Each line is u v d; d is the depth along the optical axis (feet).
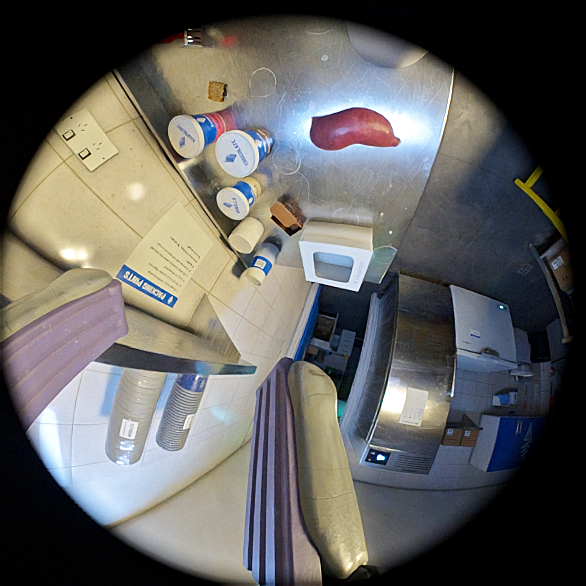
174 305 1.408
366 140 0.461
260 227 1.617
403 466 1.852
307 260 1.470
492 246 1.806
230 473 2.580
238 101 0.482
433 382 2.601
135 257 0.913
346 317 10.648
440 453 2.507
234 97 0.453
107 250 0.679
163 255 1.159
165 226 1.082
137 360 0.398
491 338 2.321
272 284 3.542
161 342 0.633
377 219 1.042
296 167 0.902
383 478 2.849
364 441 2.678
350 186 0.894
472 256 2.458
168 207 1.037
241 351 2.939
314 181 0.968
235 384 2.966
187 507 1.090
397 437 2.298
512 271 1.675
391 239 1.143
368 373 4.778
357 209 1.048
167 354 0.533
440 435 1.878
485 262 2.257
